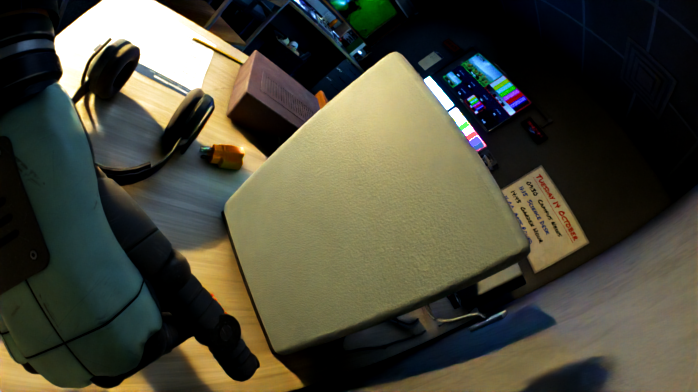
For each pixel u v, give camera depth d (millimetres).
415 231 199
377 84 213
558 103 1907
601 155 1623
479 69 2394
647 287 101
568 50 1600
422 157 196
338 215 235
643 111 1107
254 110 443
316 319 249
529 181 2008
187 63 421
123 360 61
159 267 82
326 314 243
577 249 1663
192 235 290
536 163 1997
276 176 275
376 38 3539
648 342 50
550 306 314
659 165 1187
